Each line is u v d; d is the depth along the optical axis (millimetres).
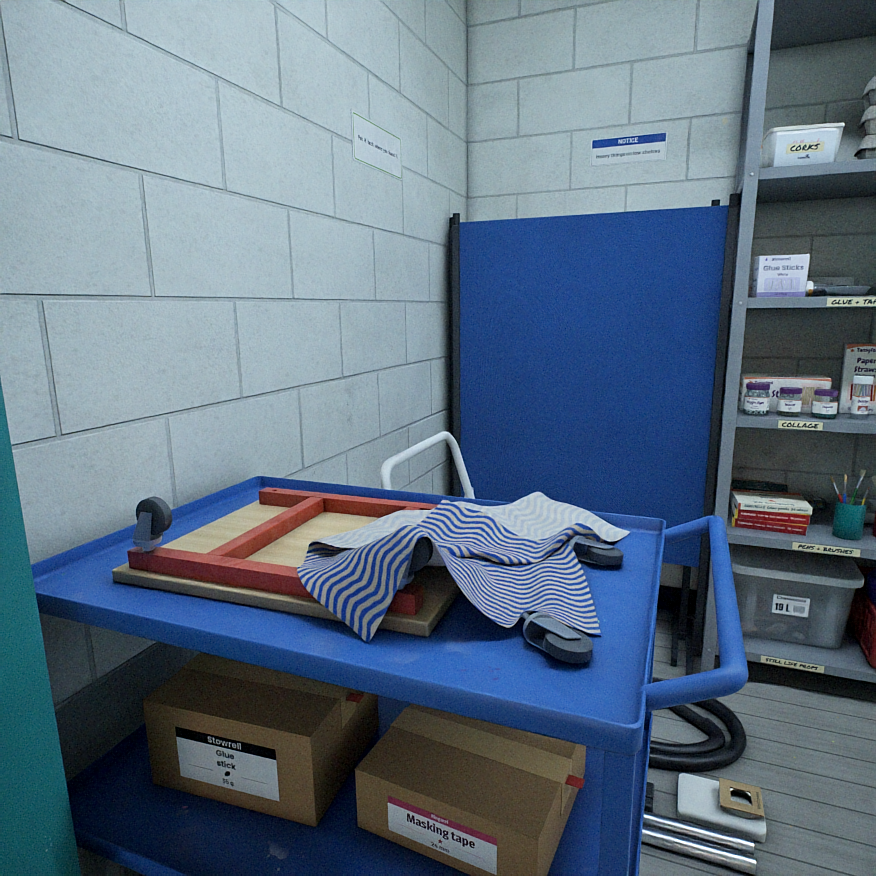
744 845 1333
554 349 2086
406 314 1960
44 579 845
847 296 1636
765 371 2144
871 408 1804
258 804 878
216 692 922
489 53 2268
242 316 1242
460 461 1613
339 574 712
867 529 1888
